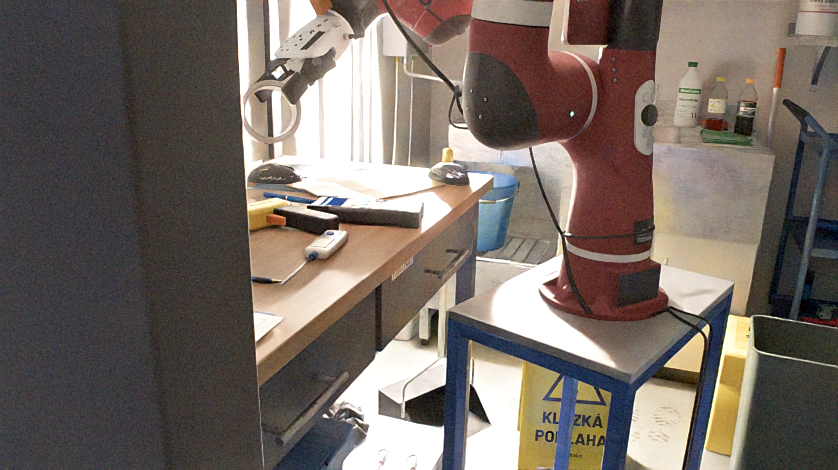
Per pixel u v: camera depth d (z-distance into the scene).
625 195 1.008
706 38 2.602
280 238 1.121
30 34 0.146
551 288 1.112
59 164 0.154
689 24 2.609
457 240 1.492
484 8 0.868
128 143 0.146
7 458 0.193
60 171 0.154
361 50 2.091
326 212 1.202
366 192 1.403
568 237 1.067
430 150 3.133
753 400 1.684
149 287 0.157
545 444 1.846
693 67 2.566
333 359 0.965
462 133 2.752
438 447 1.736
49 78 0.148
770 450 1.702
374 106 2.345
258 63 1.653
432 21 1.132
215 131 0.174
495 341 1.004
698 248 2.275
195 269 0.172
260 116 1.692
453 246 1.468
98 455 0.179
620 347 0.935
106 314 0.163
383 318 1.129
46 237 0.162
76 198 0.155
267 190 1.426
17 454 0.191
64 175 0.154
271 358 0.741
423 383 2.216
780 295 2.696
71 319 0.167
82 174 0.153
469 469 1.981
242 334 0.198
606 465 0.921
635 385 0.886
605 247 1.024
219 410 0.190
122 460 0.176
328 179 1.504
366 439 1.762
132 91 0.143
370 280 0.978
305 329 0.808
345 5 1.071
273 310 0.846
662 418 2.255
